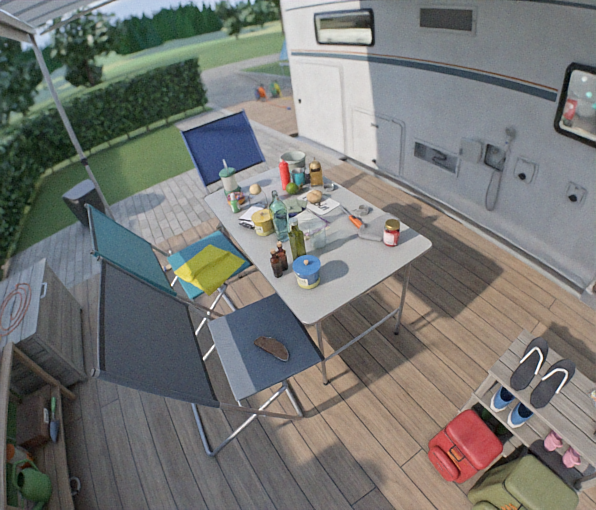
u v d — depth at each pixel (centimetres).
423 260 221.9
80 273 261.9
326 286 121.5
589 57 115.1
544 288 184.6
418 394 149.3
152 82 540.2
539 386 89.8
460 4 163.1
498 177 209.4
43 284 169.1
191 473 130.4
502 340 163.0
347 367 167.7
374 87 276.0
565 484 71.0
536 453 89.7
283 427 146.0
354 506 113.3
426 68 216.7
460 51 184.2
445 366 158.3
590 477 69.9
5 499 68.9
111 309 93.6
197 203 325.9
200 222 296.5
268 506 117.0
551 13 119.5
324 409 151.0
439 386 150.4
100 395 165.8
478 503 93.9
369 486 119.1
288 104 586.3
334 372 166.4
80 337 195.9
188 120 608.8
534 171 189.5
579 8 105.3
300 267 117.7
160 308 120.3
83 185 304.6
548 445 88.4
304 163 189.3
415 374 158.1
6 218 290.9
